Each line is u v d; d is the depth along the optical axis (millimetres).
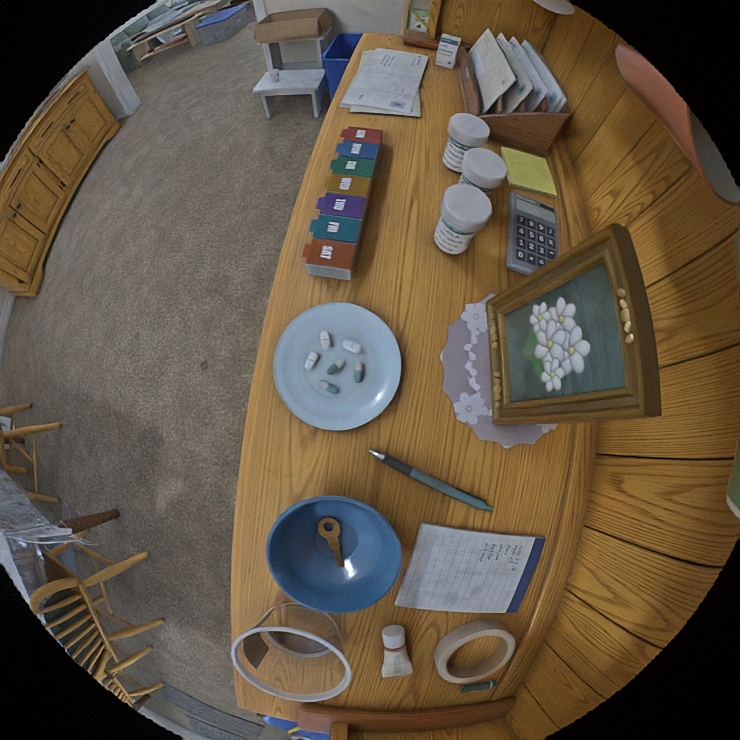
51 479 1037
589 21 139
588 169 339
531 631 263
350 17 948
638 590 161
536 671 236
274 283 347
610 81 211
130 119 1457
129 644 881
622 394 162
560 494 303
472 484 306
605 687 96
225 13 1414
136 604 950
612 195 292
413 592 280
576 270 203
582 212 367
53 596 396
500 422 294
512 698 232
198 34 1575
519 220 345
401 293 339
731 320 122
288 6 844
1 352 1129
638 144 212
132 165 1351
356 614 280
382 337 322
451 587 280
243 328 1176
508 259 340
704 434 148
